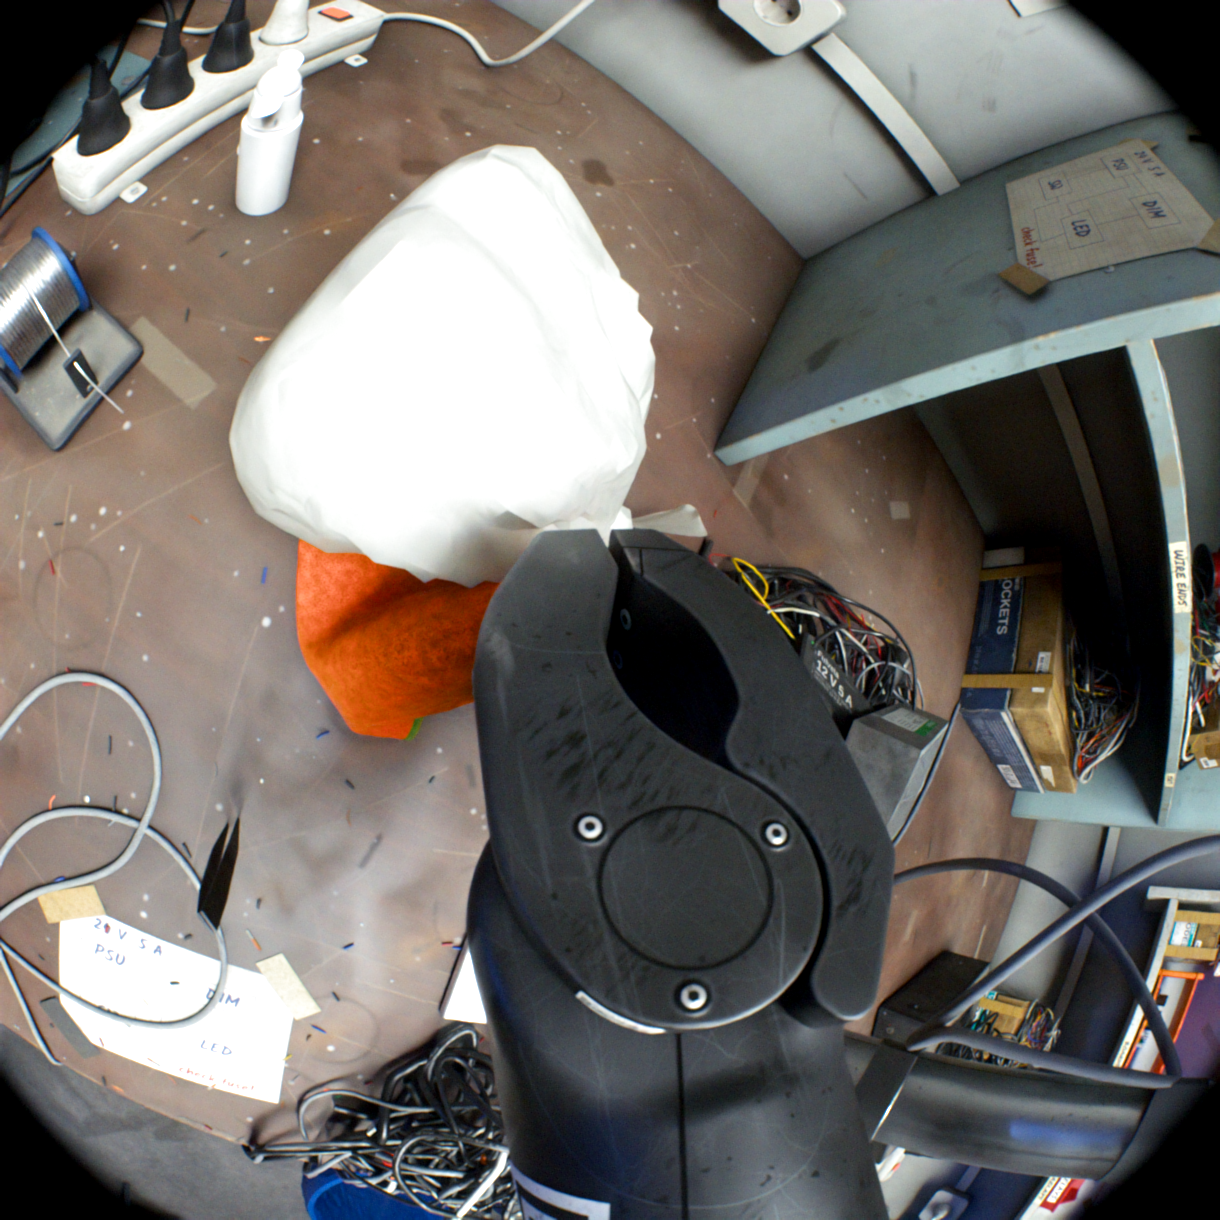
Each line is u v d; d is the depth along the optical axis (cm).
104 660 19.3
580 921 6.6
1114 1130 6.4
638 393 23.8
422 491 16.0
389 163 27.5
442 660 19.7
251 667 23.7
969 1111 11.1
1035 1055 10.7
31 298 11.4
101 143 12.4
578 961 6.2
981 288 24.8
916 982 57.1
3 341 11.0
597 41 35.1
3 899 13.2
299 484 14.9
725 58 33.2
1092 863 76.4
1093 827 80.5
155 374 20.6
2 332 10.7
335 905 24.8
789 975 6.3
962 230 29.7
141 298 19.5
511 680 9.5
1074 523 60.5
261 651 24.1
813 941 6.6
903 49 24.5
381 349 13.1
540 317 15.3
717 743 10.8
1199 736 38.8
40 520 17.1
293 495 15.2
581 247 17.5
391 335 13.0
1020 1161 8.3
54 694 17.4
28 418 15.6
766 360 43.4
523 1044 6.2
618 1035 6.4
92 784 18.2
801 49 29.2
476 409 15.7
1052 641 56.2
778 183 44.8
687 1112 5.4
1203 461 37.7
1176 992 43.4
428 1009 26.7
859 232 45.0
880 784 31.6
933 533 61.7
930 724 39.0
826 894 7.3
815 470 48.1
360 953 25.1
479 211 14.3
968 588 67.5
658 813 8.0
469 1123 26.6
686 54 34.1
